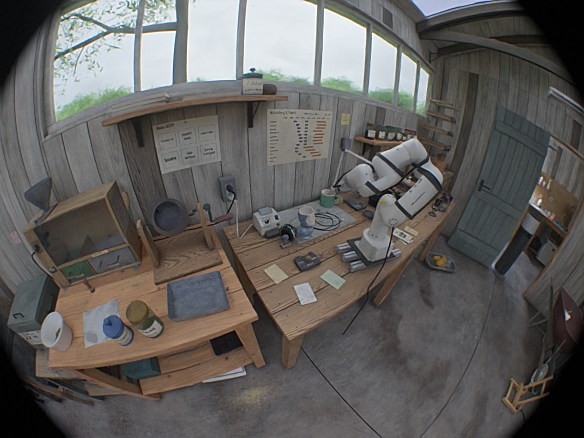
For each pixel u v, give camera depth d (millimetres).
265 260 802
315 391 838
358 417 649
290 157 1009
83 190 484
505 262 1344
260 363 919
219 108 682
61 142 332
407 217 564
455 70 1265
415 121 1528
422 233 991
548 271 700
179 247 707
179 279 597
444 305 1291
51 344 170
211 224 873
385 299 1437
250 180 954
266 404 755
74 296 398
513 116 827
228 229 971
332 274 745
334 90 950
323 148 1097
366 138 1137
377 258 750
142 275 580
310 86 866
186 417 577
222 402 729
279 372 953
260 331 1209
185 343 410
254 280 709
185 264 635
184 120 629
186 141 680
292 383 888
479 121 1316
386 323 1239
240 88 677
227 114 715
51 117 258
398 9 696
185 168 738
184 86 575
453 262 1677
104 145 476
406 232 1001
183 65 2398
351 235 966
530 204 1565
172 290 544
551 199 1214
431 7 560
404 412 605
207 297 547
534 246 1575
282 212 1126
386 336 1143
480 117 1282
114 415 356
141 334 390
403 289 1512
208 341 903
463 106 1420
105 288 486
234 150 824
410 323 1206
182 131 649
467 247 1791
